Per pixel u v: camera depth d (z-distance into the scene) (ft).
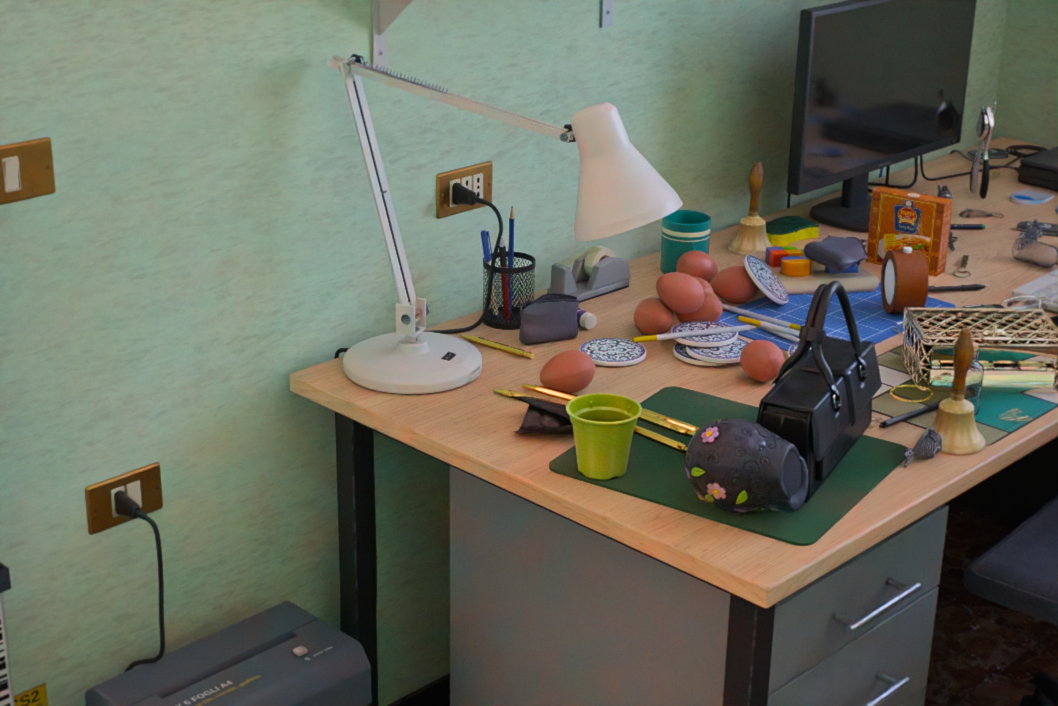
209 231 7.423
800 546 6.342
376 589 8.681
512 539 7.823
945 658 10.142
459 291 8.691
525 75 8.604
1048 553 8.198
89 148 6.866
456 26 8.160
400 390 7.598
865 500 6.710
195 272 7.429
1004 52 12.102
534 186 8.886
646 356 8.107
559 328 8.230
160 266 7.284
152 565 7.713
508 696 8.156
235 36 7.236
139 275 7.217
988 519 11.851
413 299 7.818
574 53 8.826
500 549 7.905
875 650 7.571
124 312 7.214
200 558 7.912
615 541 6.818
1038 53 11.918
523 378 7.826
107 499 7.402
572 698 7.816
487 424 7.335
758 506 6.444
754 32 9.910
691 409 7.490
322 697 7.503
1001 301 8.649
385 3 7.716
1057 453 11.337
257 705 7.274
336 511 8.483
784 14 10.077
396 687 9.197
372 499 8.076
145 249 7.203
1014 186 10.994
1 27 6.439
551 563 7.670
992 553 8.210
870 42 9.640
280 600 8.370
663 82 9.426
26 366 6.935
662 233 9.169
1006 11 12.002
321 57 7.609
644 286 9.049
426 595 9.167
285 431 8.081
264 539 8.177
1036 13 11.850
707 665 7.124
